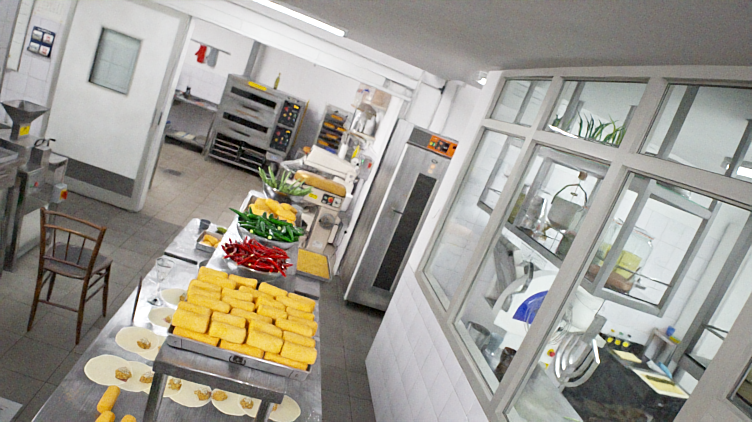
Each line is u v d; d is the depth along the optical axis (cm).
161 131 455.0
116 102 428.0
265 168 823.0
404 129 425.7
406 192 412.2
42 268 237.7
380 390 309.7
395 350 308.0
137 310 179.9
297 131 781.6
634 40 140.0
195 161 740.3
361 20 314.1
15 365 218.3
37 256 318.1
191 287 109.9
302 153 733.6
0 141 276.5
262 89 740.7
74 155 435.8
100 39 412.5
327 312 418.7
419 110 475.0
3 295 263.0
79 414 121.3
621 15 125.3
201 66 802.0
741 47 107.1
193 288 109.6
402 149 406.9
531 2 147.4
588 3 127.6
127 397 135.4
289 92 834.8
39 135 424.9
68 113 424.0
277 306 117.0
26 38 403.7
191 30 433.1
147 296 192.0
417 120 477.6
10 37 296.9
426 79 467.0
